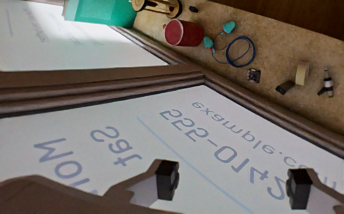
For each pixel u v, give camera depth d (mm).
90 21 711
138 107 350
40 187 64
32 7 758
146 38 777
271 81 519
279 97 504
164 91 437
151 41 755
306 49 473
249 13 564
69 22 733
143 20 830
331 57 440
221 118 405
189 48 680
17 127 197
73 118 259
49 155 184
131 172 209
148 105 368
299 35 485
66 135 223
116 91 347
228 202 207
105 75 361
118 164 214
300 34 483
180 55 690
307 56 471
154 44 725
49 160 178
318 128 419
